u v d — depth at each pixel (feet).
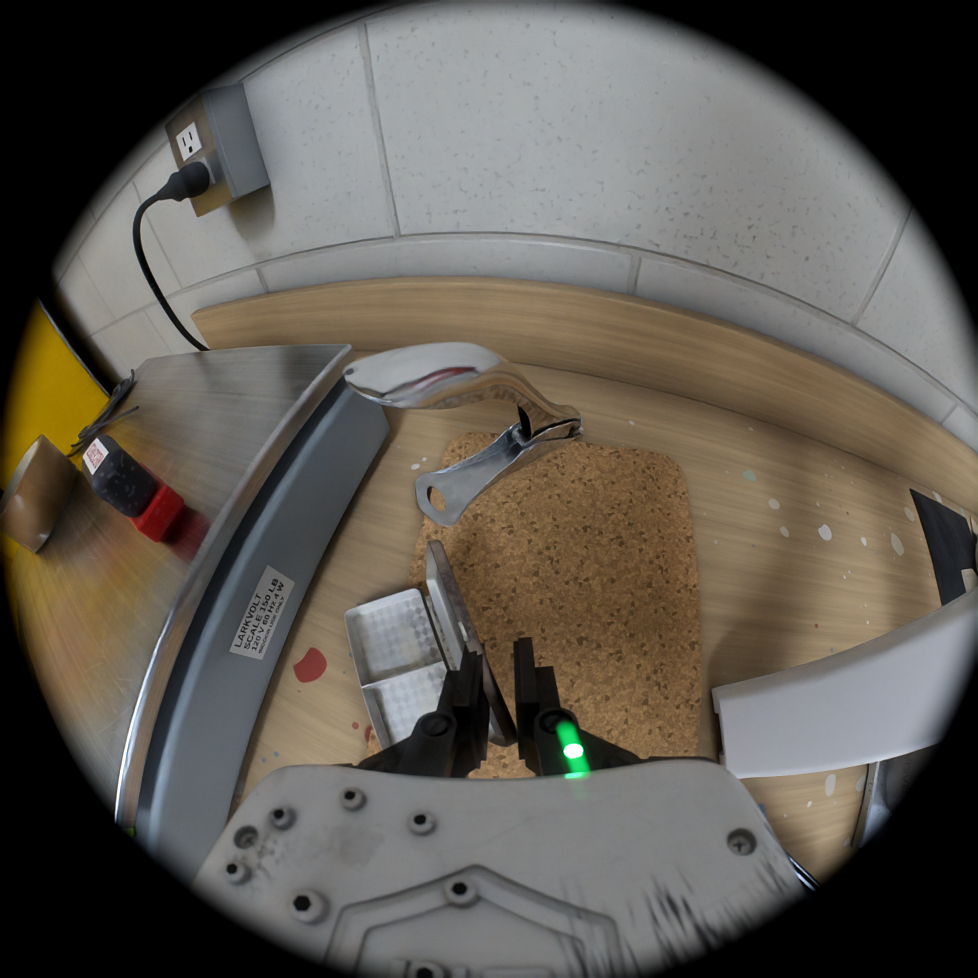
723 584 0.602
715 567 0.624
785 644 0.512
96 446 0.268
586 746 0.222
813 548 0.620
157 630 0.288
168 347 1.402
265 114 0.408
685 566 0.617
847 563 0.585
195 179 0.419
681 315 0.703
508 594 0.610
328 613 0.605
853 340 0.562
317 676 0.534
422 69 0.353
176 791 0.236
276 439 0.471
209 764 0.317
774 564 0.612
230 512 0.401
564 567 0.633
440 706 0.307
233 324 1.078
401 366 0.413
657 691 0.493
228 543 0.404
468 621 0.394
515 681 0.316
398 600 0.594
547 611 0.589
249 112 0.387
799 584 0.578
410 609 0.591
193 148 0.361
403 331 0.988
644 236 0.619
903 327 0.435
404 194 0.653
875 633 0.473
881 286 0.405
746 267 0.577
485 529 0.684
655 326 0.754
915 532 0.595
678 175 0.465
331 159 0.562
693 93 0.292
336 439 0.612
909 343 0.452
